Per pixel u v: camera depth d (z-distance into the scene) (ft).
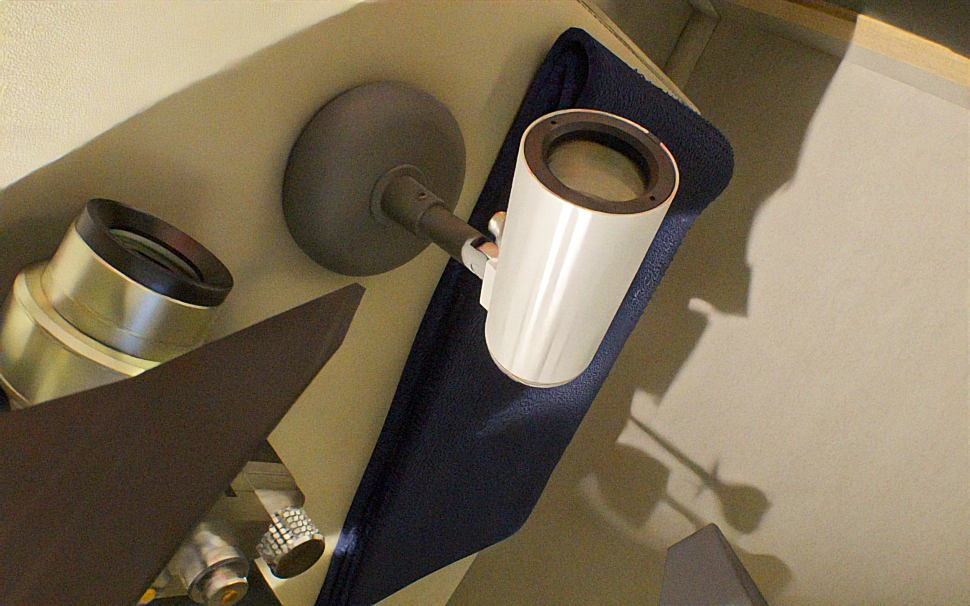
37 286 0.421
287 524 0.574
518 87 0.868
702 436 4.606
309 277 0.775
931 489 3.568
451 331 0.995
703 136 1.169
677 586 0.294
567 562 5.333
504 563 5.776
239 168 0.615
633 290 1.427
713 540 0.294
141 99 0.501
